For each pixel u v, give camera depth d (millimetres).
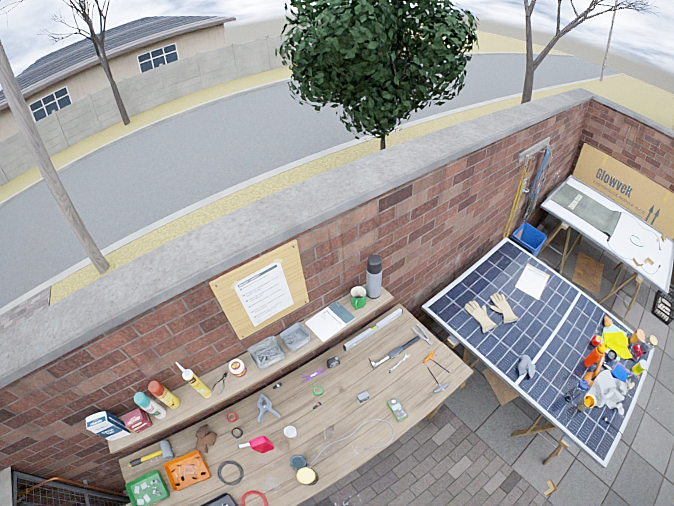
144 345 1053
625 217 2748
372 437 1417
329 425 1482
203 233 1197
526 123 1988
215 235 1183
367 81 3627
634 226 2619
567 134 2902
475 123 1916
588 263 3253
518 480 1671
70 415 935
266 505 1128
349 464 1309
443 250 2167
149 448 1309
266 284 1280
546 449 1805
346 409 1549
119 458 1277
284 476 1263
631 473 1409
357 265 1620
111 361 978
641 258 2253
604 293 2882
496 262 2398
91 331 848
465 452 1946
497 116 2039
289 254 1273
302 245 1308
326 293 1588
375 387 1640
